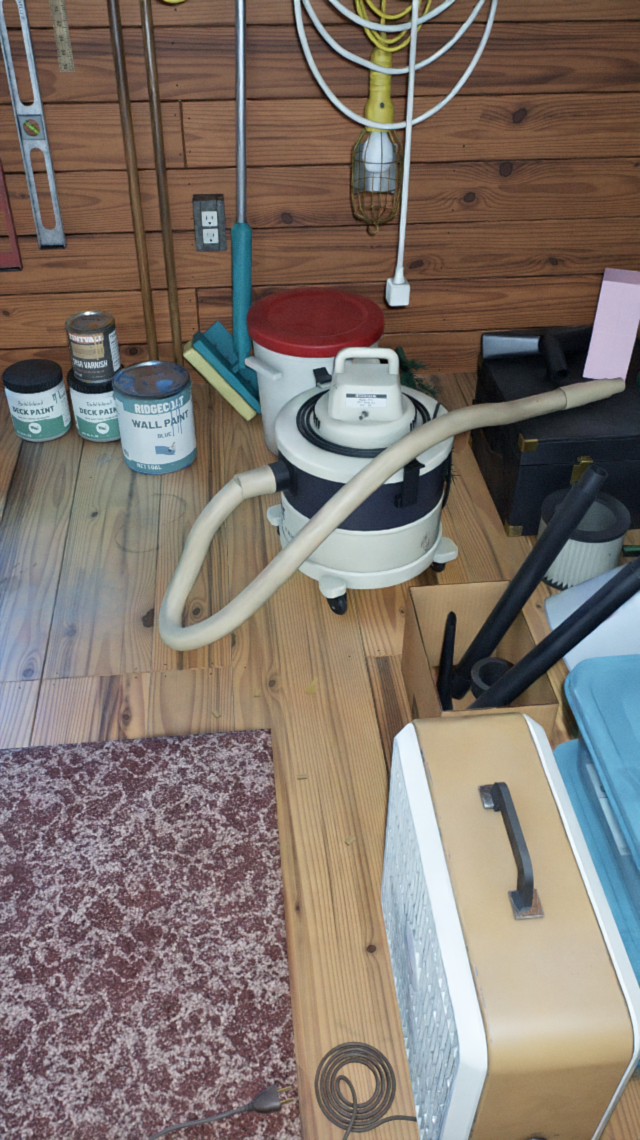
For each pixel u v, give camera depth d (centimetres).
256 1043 113.0
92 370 207.4
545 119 207.5
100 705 155.5
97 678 160.2
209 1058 111.6
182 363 227.9
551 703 131.0
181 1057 111.7
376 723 152.8
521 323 238.5
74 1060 111.4
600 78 203.2
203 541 162.9
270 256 220.8
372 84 165.8
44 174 204.1
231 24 189.7
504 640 155.8
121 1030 114.1
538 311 236.8
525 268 229.2
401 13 157.4
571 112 207.1
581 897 86.5
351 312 200.9
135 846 134.0
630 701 156.8
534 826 92.4
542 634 169.2
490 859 89.5
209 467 210.3
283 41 192.4
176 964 120.6
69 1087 109.1
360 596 176.9
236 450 215.9
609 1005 78.8
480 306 234.3
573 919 84.8
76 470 209.2
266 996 117.4
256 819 137.7
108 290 222.3
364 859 133.3
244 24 182.2
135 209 204.9
